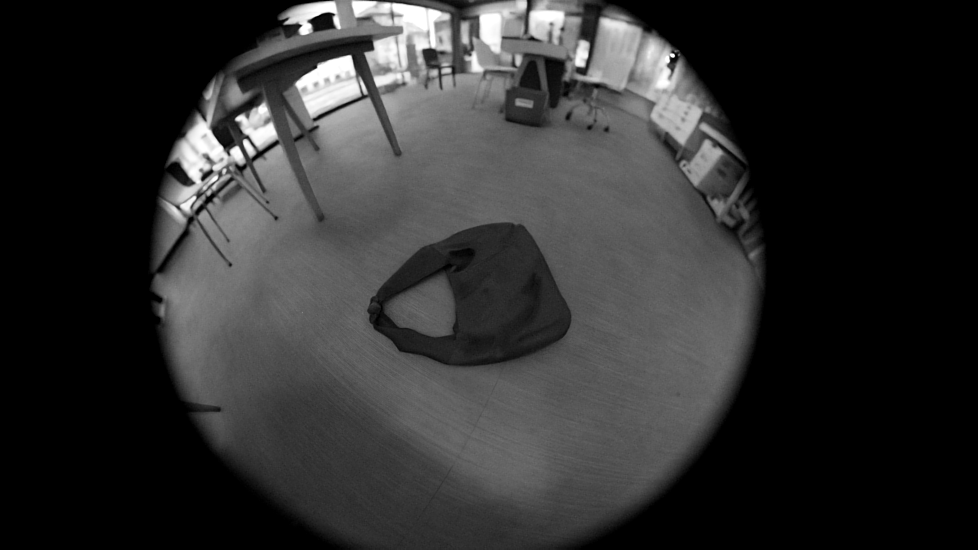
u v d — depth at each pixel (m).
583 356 0.458
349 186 0.955
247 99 0.531
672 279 0.558
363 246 0.704
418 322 0.541
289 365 0.458
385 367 0.473
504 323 0.467
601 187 0.885
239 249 0.772
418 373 0.465
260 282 0.635
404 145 1.200
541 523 0.216
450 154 1.070
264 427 0.332
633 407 0.352
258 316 0.547
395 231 0.736
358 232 0.747
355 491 0.275
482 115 1.558
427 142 1.200
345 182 0.986
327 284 0.619
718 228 0.738
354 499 0.260
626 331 0.479
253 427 0.321
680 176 1.126
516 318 0.469
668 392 0.344
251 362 0.446
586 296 0.556
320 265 0.666
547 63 1.436
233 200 1.199
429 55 2.352
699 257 0.607
